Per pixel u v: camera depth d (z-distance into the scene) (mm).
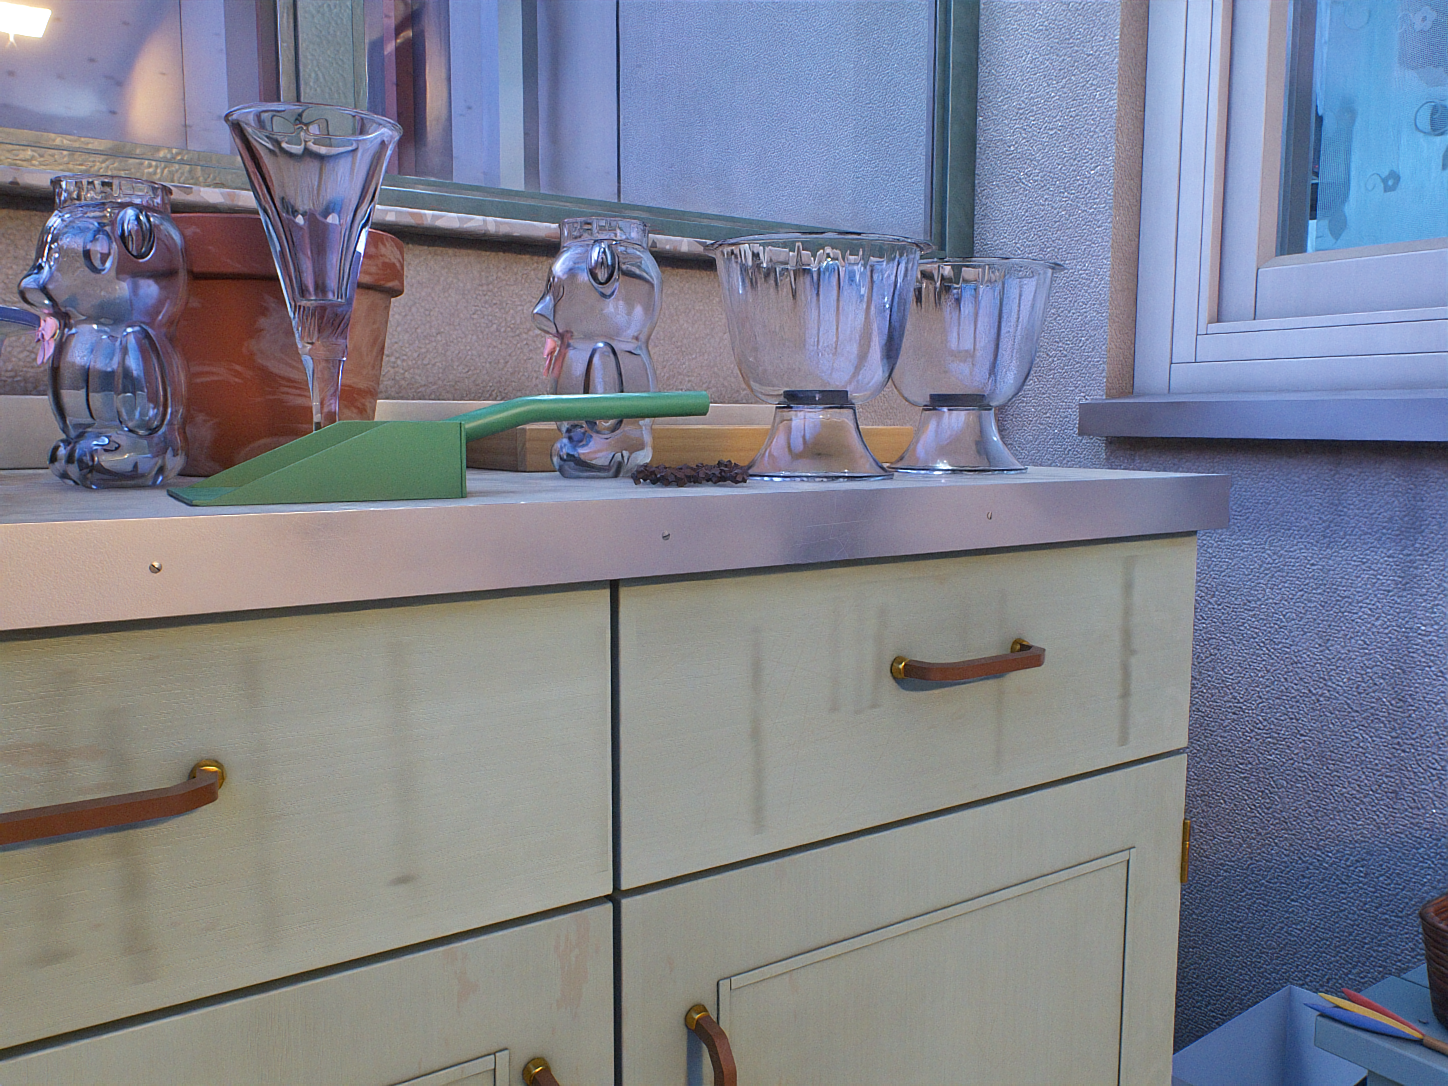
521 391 1040
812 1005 638
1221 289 1217
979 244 1392
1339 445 1059
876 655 640
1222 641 1166
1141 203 1262
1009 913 723
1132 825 786
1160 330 1252
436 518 473
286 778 467
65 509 455
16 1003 420
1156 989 820
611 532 519
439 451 520
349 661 476
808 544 583
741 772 595
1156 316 1255
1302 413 1039
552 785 535
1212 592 1172
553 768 534
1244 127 1186
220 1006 461
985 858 706
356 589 457
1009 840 717
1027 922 734
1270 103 1167
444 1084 516
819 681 619
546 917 542
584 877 549
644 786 563
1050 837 739
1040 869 736
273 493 486
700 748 579
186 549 421
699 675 575
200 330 679
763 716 600
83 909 430
